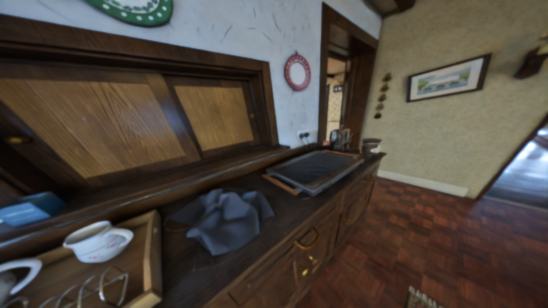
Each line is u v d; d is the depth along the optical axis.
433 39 1.052
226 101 0.694
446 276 0.722
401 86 1.288
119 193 0.417
